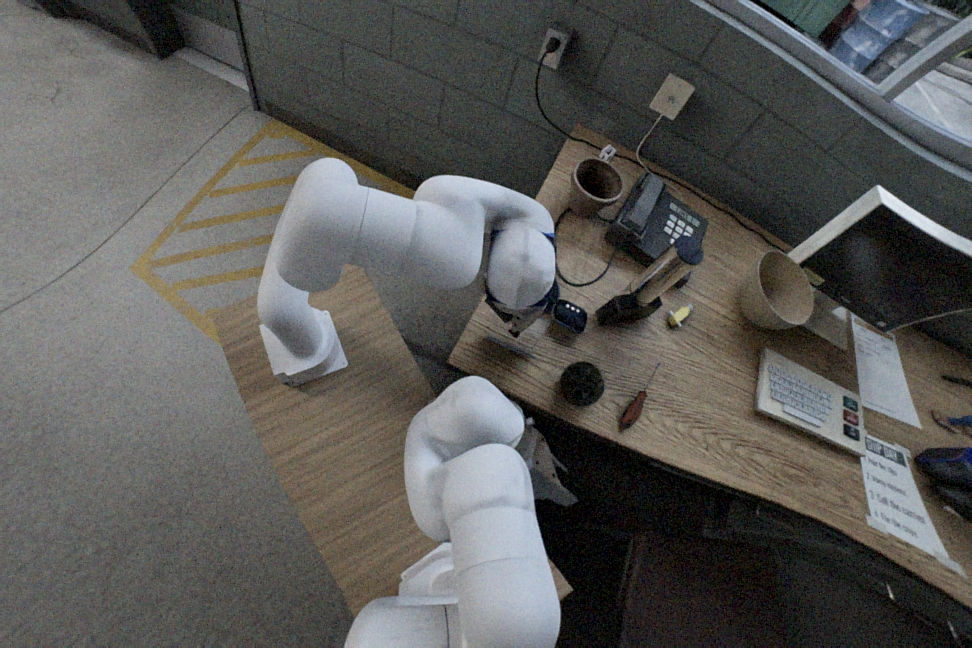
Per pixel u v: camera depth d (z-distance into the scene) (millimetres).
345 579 582
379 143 1610
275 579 926
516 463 360
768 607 760
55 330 1096
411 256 399
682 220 922
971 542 709
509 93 1181
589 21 917
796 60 789
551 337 755
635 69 963
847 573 999
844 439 742
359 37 1228
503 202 465
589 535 1196
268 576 925
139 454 990
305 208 356
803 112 829
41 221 1259
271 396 723
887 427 809
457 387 441
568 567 1125
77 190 1352
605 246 889
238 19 1349
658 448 684
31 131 1438
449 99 1291
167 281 1285
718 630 717
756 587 777
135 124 1580
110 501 926
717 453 698
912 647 1212
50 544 878
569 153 1008
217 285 1340
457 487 336
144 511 930
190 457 1026
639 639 682
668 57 900
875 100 770
